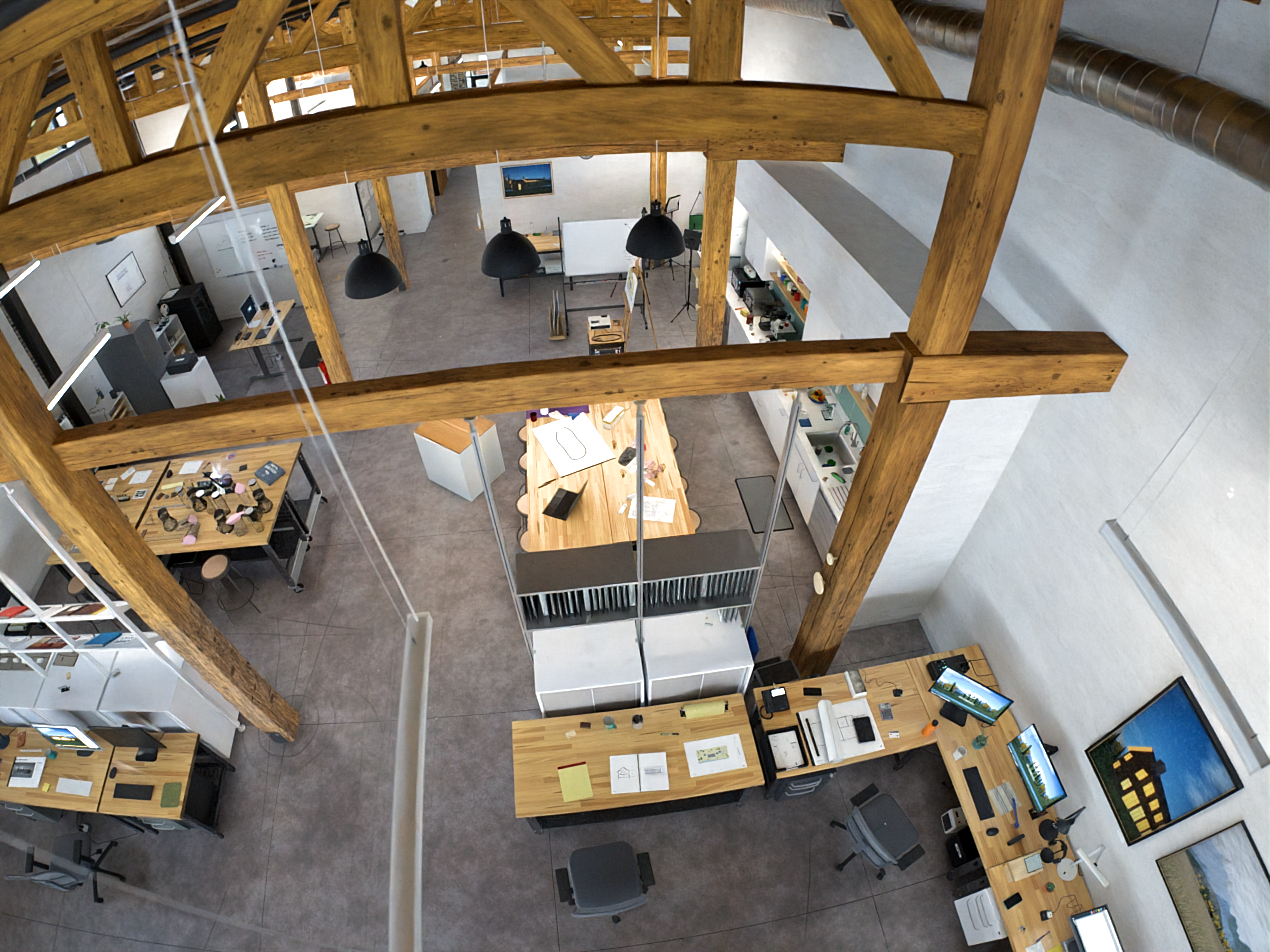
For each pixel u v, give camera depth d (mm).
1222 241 2260
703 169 10350
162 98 4682
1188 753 2657
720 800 4628
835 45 5926
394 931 1308
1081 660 3684
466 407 2877
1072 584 3773
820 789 4649
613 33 5206
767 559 6605
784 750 4347
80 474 2790
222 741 4742
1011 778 4069
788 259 6297
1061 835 3700
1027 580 4280
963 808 3969
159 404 7966
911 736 4387
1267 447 2194
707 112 2029
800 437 6714
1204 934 2309
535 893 4249
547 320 10170
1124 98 2032
